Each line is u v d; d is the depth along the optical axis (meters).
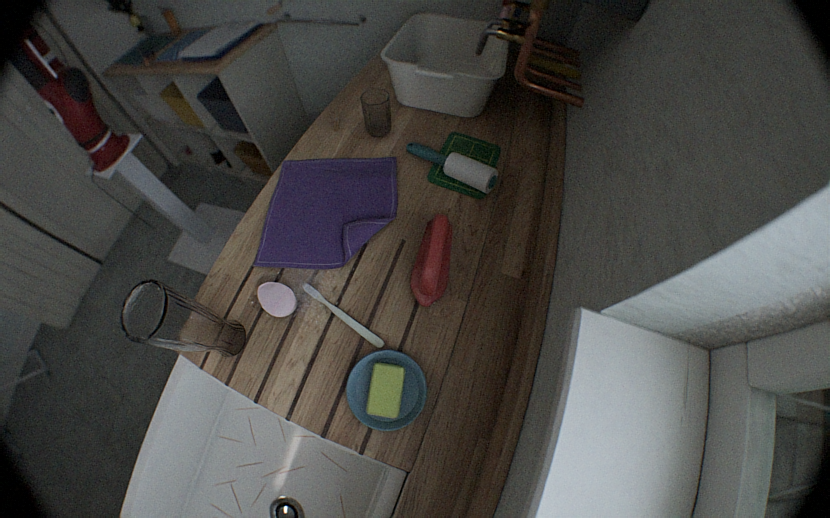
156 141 1.542
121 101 1.183
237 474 0.524
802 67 0.068
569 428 0.213
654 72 0.241
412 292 0.487
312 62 1.191
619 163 0.302
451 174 0.559
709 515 0.149
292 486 0.525
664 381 0.227
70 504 0.761
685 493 0.176
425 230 0.499
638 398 0.222
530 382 0.362
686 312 0.202
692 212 0.164
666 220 0.194
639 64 0.279
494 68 0.712
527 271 0.508
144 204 1.651
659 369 0.233
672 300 0.196
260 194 0.570
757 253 0.115
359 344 0.448
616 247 0.268
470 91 0.593
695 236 0.157
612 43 0.381
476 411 0.407
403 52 0.683
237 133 1.275
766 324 0.161
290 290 0.459
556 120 0.630
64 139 0.946
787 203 0.086
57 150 0.926
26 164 0.774
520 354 0.410
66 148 0.976
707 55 0.153
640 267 0.217
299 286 0.486
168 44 1.021
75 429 0.971
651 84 0.247
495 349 0.449
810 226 0.080
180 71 0.888
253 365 0.425
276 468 0.540
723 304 0.169
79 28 0.741
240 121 1.187
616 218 0.283
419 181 0.588
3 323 0.916
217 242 1.513
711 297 0.169
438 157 0.576
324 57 1.150
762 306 0.147
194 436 0.497
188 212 1.303
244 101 1.071
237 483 0.515
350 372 0.412
